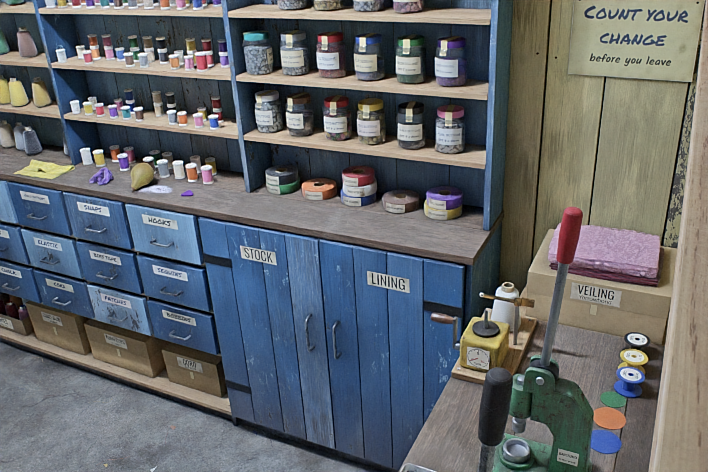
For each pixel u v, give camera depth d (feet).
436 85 6.009
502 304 5.264
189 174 7.648
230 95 7.457
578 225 3.315
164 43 7.355
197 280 7.450
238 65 6.753
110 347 9.130
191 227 7.132
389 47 6.383
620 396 4.697
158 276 7.721
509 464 4.084
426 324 6.279
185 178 7.797
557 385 3.789
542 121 6.112
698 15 5.140
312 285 6.707
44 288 8.887
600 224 6.237
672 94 5.487
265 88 7.211
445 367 6.399
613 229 6.201
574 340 5.312
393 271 6.186
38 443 8.279
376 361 6.763
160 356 9.025
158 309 7.983
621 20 5.400
